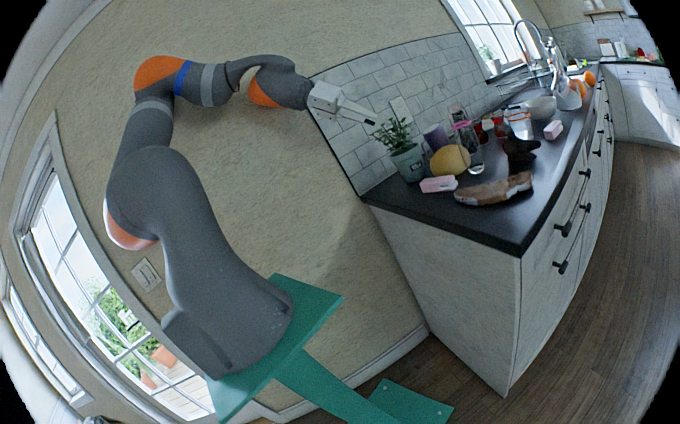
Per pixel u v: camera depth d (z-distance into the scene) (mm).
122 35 393
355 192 834
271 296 421
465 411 631
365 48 730
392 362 1083
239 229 739
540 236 312
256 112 678
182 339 311
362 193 835
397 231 735
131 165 252
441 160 541
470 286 472
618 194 715
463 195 422
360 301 942
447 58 831
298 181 769
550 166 321
